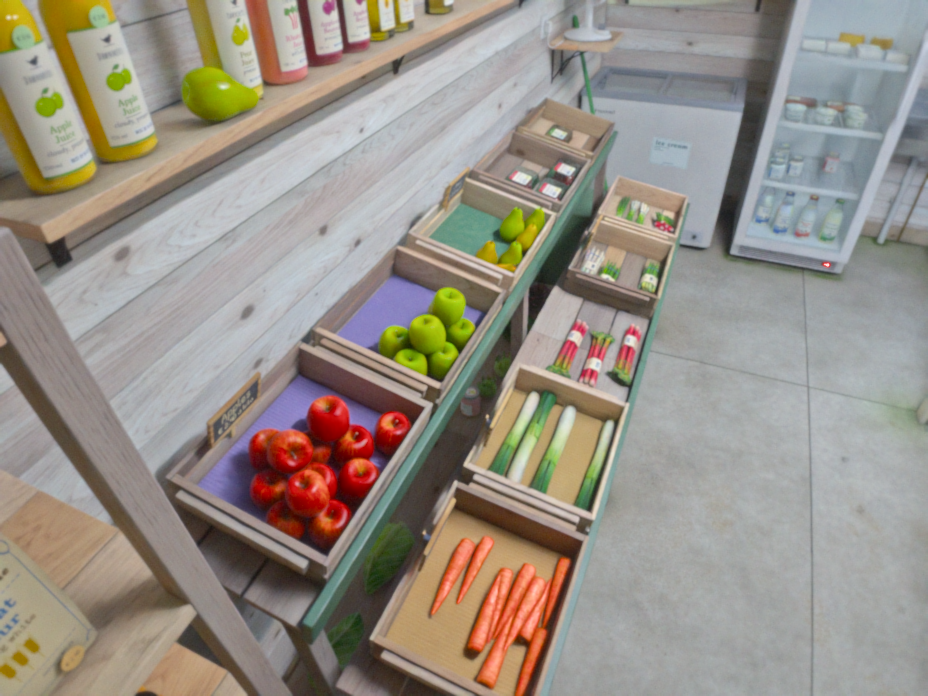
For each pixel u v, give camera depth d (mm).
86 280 804
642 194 2403
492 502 1212
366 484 984
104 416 406
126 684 483
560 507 1223
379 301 1404
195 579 536
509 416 1491
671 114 3012
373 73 1341
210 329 1054
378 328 1339
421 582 1150
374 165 1441
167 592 547
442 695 1013
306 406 1151
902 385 2505
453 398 1204
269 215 1130
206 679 841
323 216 1295
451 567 1152
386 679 1022
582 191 1959
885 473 2148
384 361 1166
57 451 819
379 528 1023
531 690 1026
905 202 3330
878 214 3433
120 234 838
